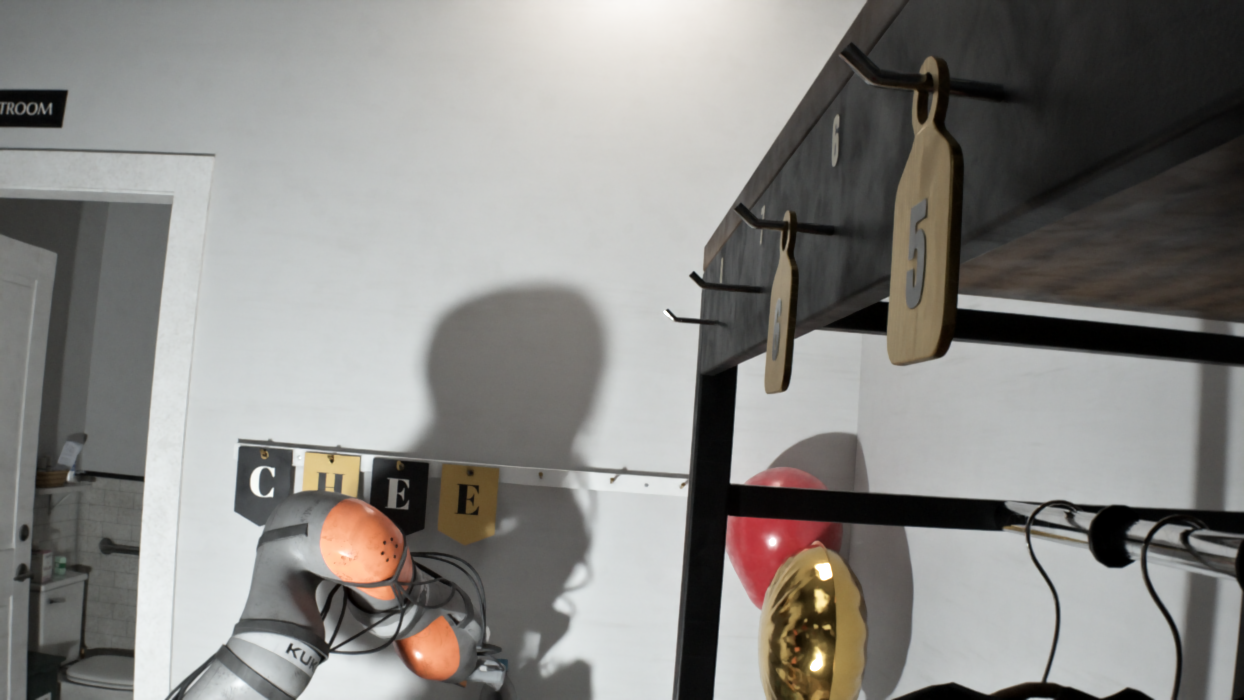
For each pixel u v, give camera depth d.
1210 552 0.506
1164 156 0.163
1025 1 0.212
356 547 1.523
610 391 2.429
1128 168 0.173
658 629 2.396
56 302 4.317
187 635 2.369
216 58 2.461
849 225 0.365
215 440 2.401
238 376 2.412
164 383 2.389
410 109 2.463
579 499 2.412
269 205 2.440
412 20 2.478
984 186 0.235
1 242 3.134
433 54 2.473
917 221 0.224
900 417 2.106
